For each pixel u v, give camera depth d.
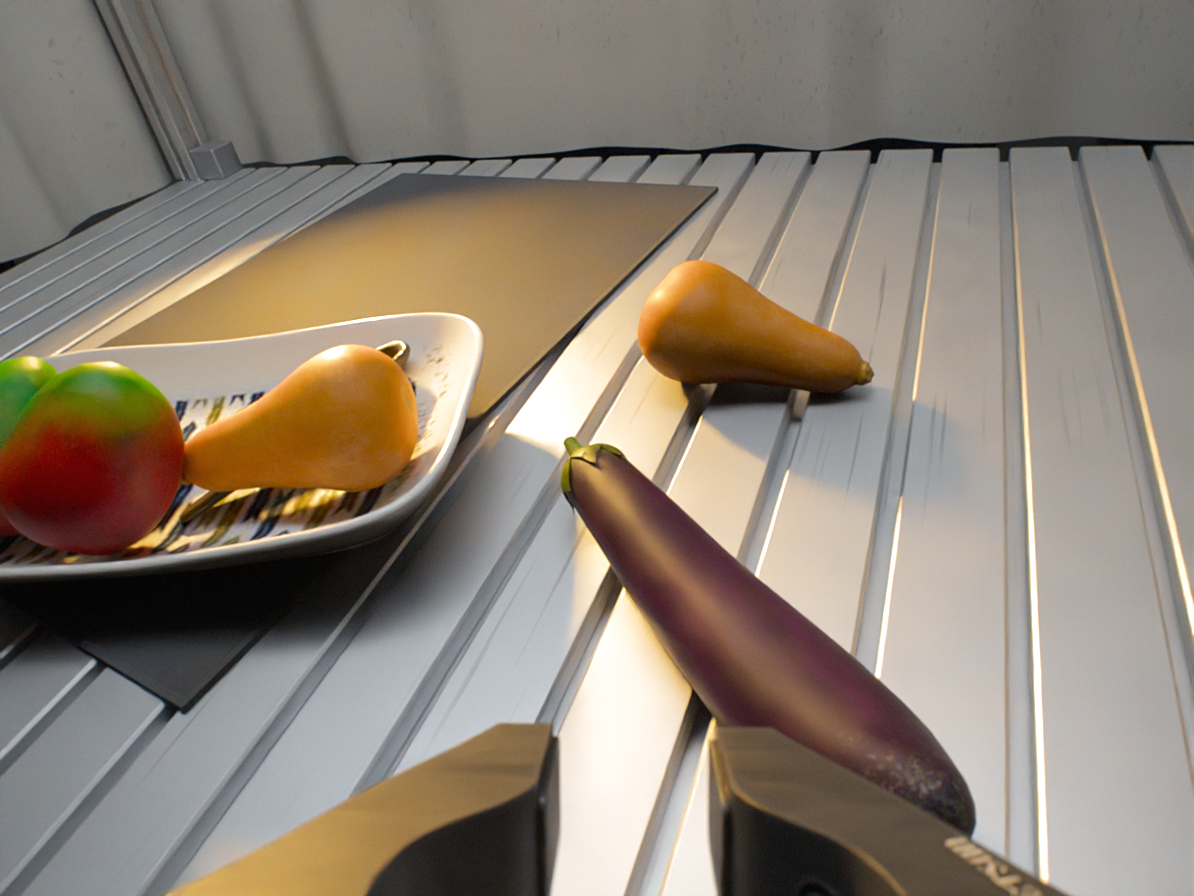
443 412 0.410
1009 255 0.532
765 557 0.334
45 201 0.845
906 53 0.666
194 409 0.474
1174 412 0.365
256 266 0.690
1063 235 0.518
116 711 0.321
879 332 0.459
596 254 0.597
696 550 0.288
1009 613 0.307
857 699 0.223
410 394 0.377
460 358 0.438
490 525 0.377
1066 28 0.607
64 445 0.325
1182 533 0.309
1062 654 0.276
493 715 0.293
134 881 0.261
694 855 0.241
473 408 0.454
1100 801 0.234
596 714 0.286
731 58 0.714
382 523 0.321
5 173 0.805
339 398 0.341
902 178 0.634
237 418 0.367
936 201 0.618
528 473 0.404
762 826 0.089
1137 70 0.602
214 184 0.943
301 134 0.941
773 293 0.515
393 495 0.373
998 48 0.623
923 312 0.471
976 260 0.509
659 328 0.406
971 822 0.193
